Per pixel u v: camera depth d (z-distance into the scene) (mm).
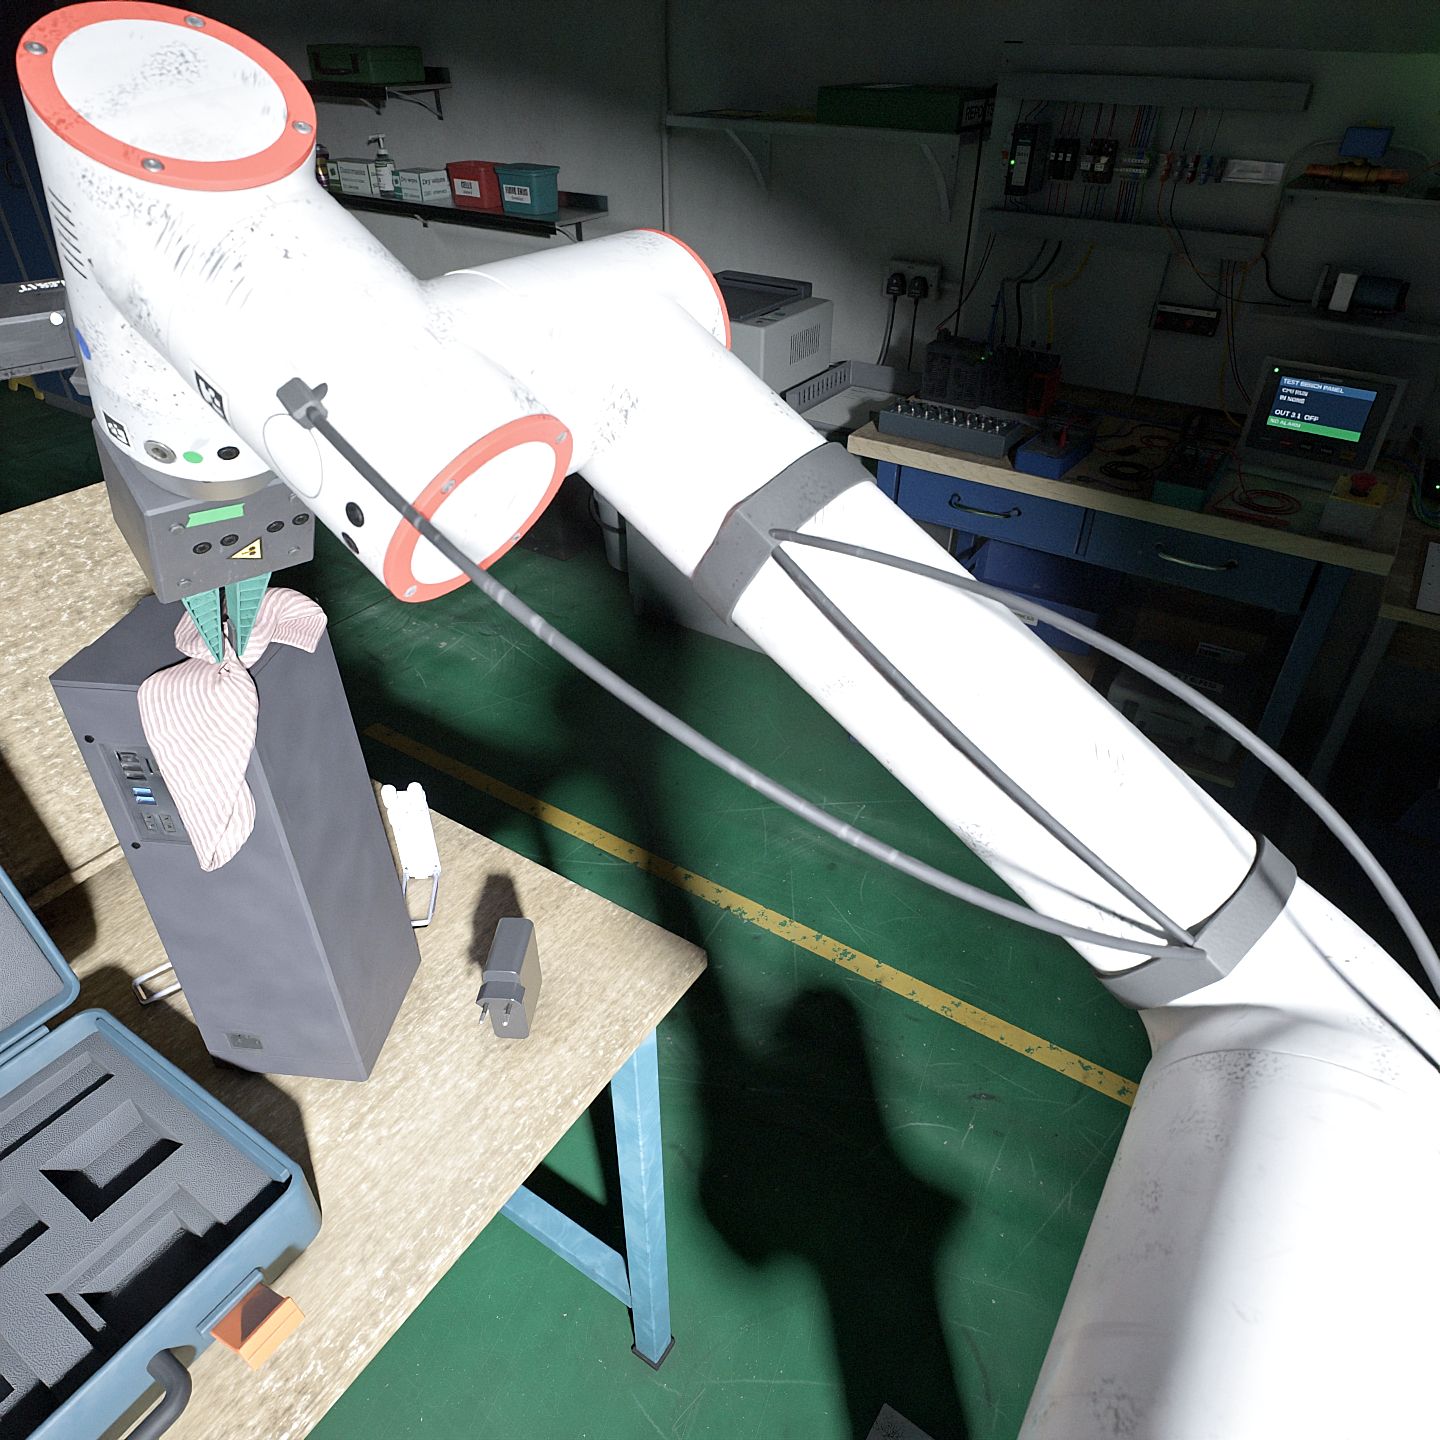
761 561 350
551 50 2791
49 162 290
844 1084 1702
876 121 2152
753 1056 1746
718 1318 1394
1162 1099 323
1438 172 1723
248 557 468
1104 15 2066
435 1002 854
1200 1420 227
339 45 2913
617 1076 984
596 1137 1617
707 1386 1325
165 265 296
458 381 295
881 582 350
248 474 401
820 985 1876
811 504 350
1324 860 2172
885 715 357
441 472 287
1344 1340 236
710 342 373
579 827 2231
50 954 751
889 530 357
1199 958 325
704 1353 1358
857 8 2314
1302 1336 237
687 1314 1398
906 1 2252
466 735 2511
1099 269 2086
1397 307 1761
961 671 346
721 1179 1561
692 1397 1314
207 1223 663
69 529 969
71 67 287
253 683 579
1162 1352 244
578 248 372
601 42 2699
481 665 2780
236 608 535
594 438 363
